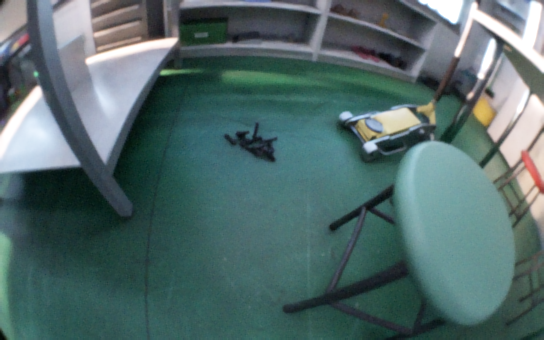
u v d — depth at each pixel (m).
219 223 0.616
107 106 0.554
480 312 0.102
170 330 0.382
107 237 0.502
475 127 1.511
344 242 0.625
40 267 0.315
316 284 0.532
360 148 0.919
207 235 0.585
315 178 0.775
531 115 0.787
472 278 0.132
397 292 0.518
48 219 0.447
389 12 1.434
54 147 0.406
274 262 0.563
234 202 0.670
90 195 0.574
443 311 0.126
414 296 0.504
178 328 0.392
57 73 0.190
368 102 1.218
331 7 1.333
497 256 0.146
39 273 0.297
